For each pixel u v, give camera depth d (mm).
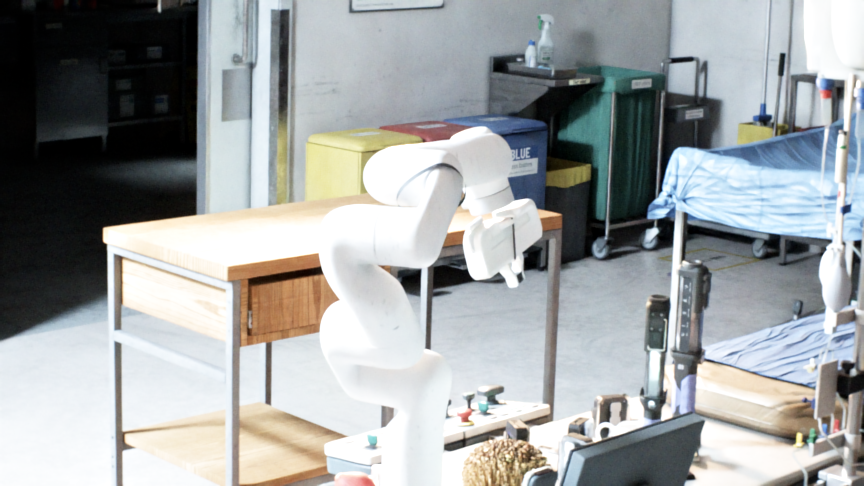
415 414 2822
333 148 7714
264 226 4413
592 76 8625
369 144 7632
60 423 6065
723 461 3362
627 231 9542
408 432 2832
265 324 4080
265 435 4484
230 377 4048
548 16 8762
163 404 6318
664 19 9576
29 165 10954
